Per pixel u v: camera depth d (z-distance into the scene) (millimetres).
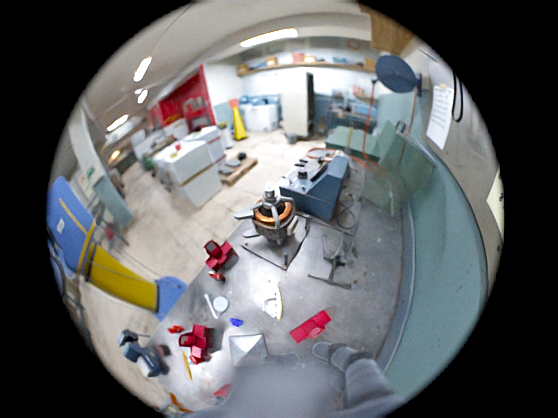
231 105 2913
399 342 165
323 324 262
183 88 4440
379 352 201
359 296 349
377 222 521
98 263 368
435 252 227
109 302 804
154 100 3986
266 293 389
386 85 384
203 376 191
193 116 5829
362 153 894
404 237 442
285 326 324
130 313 835
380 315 288
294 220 409
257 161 2574
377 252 435
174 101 4906
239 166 2401
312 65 2232
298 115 2771
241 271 450
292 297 381
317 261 450
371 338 246
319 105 3137
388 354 161
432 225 282
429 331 97
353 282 383
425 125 309
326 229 530
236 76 3161
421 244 325
